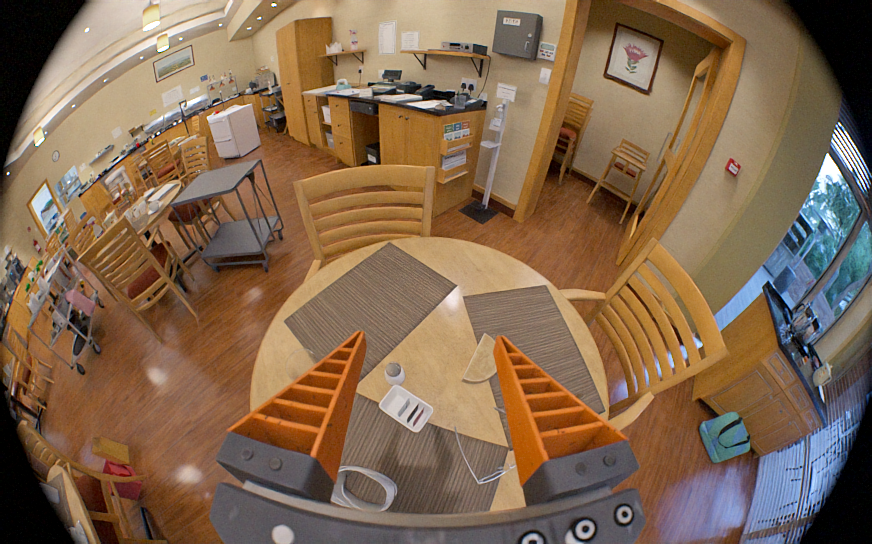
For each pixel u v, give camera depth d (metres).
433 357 0.629
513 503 0.399
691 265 1.267
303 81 2.493
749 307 0.902
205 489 0.662
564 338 0.683
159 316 1.269
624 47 1.617
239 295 1.514
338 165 2.849
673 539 0.502
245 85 4.592
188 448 0.776
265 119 4.099
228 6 1.809
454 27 1.459
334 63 2.586
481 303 0.749
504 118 1.673
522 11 1.077
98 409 0.556
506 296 0.772
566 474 0.055
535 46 1.197
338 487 0.367
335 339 0.636
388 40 1.897
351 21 1.949
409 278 0.792
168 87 2.740
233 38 3.105
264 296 1.534
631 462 0.053
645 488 0.813
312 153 3.137
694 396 1.130
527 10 1.051
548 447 0.074
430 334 0.672
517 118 1.700
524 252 1.998
